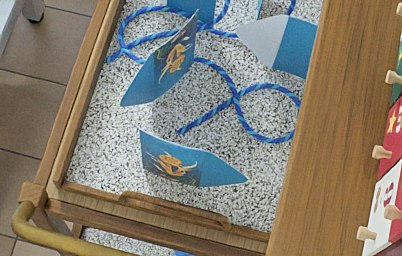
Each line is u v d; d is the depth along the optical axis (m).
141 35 1.103
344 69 0.600
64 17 1.848
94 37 1.105
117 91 1.070
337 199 0.562
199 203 1.020
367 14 0.619
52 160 1.036
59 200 1.020
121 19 1.110
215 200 1.023
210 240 1.011
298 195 0.562
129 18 1.102
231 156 1.046
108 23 1.070
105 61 1.082
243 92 1.071
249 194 1.028
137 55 1.091
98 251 0.886
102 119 1.054
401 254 0.486
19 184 1.695
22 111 1.756
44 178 1.027
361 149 0.577
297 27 0.960
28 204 0.964
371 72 0.600
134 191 0.962
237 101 1.058
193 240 1.009
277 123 1.066
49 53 1.812
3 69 1.791
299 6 1.134
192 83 1.080
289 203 0.559
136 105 1.064
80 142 1.041
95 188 1.005
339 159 0.573
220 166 0.917
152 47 1.097
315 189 0.564
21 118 1.750
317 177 0.567
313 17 1.129
